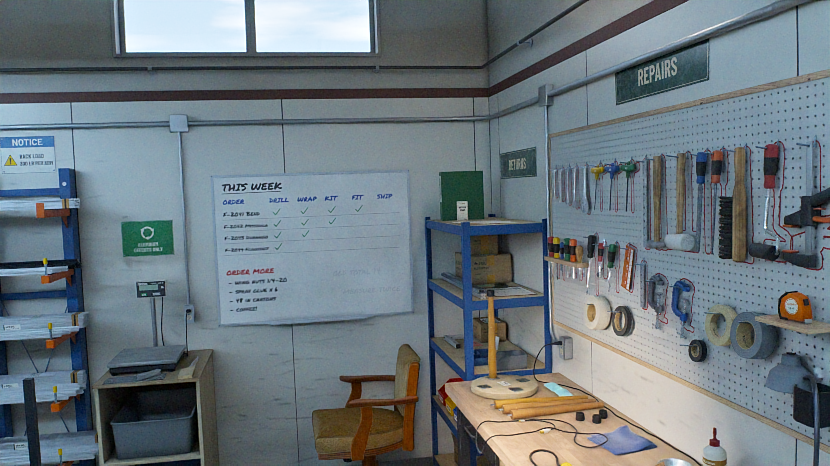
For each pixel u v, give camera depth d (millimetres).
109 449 3429
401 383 3718
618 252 2610
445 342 4046
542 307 3499
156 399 3898
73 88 3782
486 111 4242
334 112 4063
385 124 4126
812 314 1636
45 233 3792
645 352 2440
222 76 3933
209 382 3787
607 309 2666
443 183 3916
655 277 2308
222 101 3936
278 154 4014
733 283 1932
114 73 3819
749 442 1925
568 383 3105
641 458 2216
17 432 3821
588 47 2832
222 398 4031
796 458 1741
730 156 1919
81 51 3779
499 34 3989
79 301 3772
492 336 3111
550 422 2583
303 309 4081
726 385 1982
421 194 4192
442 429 4304
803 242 1655
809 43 1634
